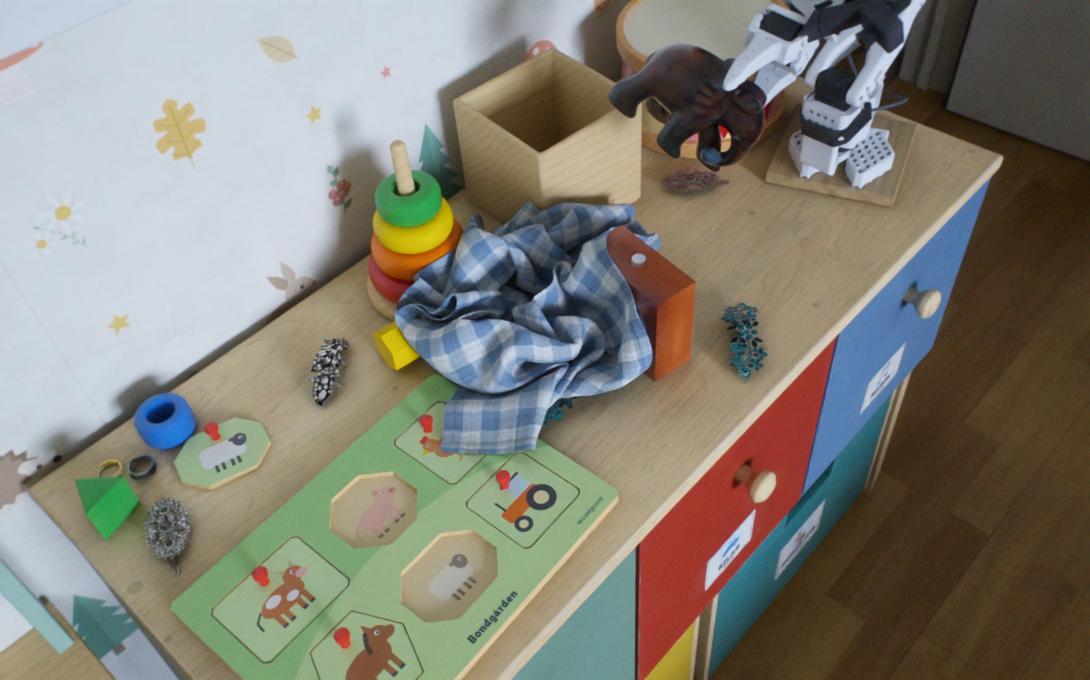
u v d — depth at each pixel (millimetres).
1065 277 1896
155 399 903
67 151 778
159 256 885
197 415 925
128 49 775
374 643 753
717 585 1094
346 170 1003
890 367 1211
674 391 911
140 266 876
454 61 1045
